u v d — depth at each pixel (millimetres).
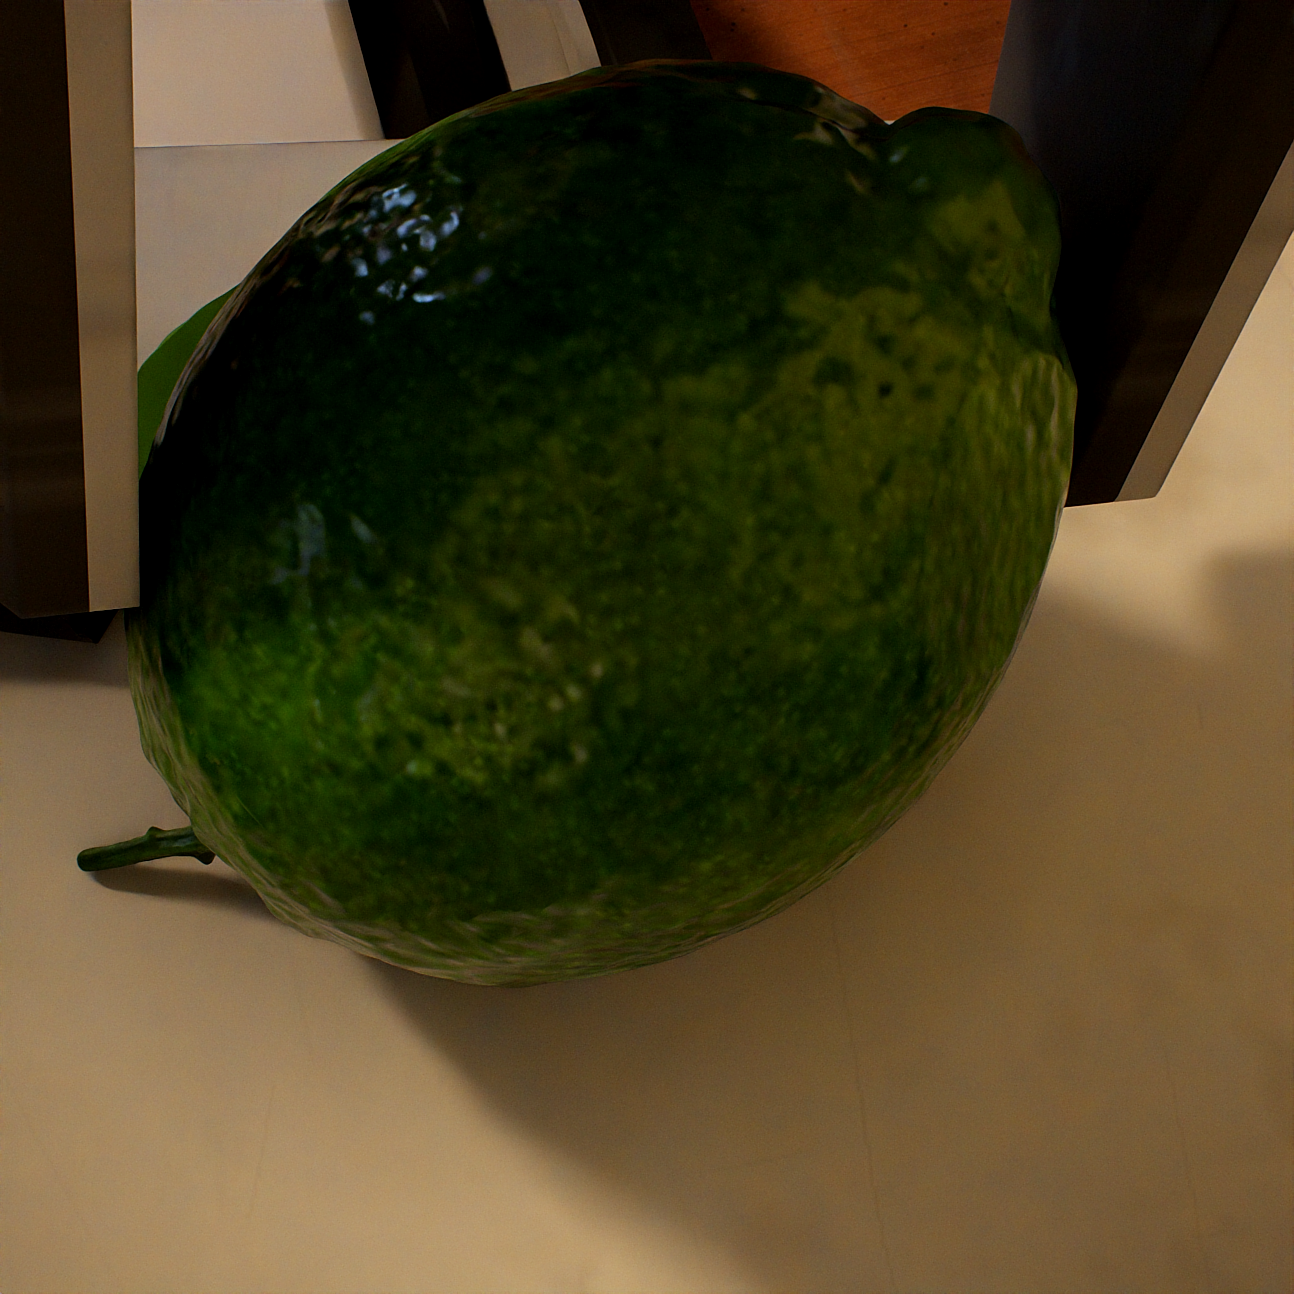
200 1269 184
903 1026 190
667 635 146
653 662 146
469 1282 183
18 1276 184
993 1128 187
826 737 152
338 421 150
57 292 138
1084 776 197
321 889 162
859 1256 183
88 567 159
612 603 145
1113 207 161
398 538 147
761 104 154
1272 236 158
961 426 150
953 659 156
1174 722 199
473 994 191
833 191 150
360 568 148
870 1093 188
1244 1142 186
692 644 146
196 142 503
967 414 150
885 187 152
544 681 147
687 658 146
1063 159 167
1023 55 171
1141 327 163
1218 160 152
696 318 145
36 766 199
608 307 146
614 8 1057
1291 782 197
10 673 202
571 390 145
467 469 146
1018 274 154
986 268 152
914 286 149
